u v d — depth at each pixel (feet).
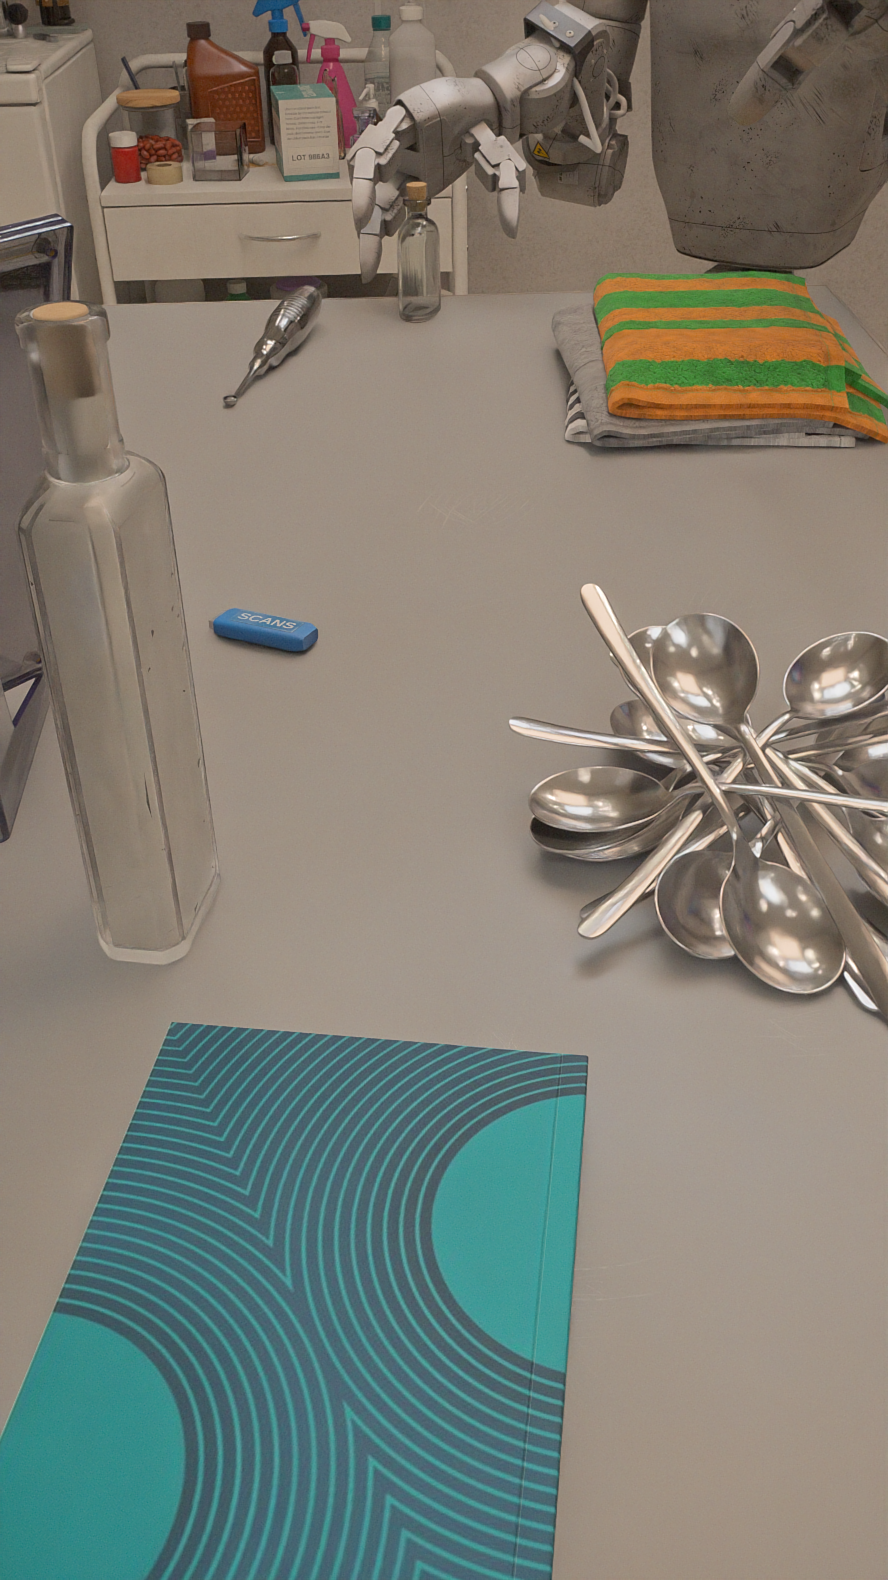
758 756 1.653
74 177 7.865
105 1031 1.508
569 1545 1.057
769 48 2.705
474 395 3.070
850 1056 1.456
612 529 2.502
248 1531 1.017
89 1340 1.145
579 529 2.505
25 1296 1.243
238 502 2.631
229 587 2.349
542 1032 1.493
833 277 9.473
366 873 1.719
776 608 2.250
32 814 1.834
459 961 1.587
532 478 2.694
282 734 1.978
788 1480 1.094
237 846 1.769
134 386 3.162
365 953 1.601
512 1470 1.050
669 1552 1.051
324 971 1.578
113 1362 1.129
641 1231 1.285
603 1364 1.178
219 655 2.163
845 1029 1.488
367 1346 1.136
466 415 2.973
